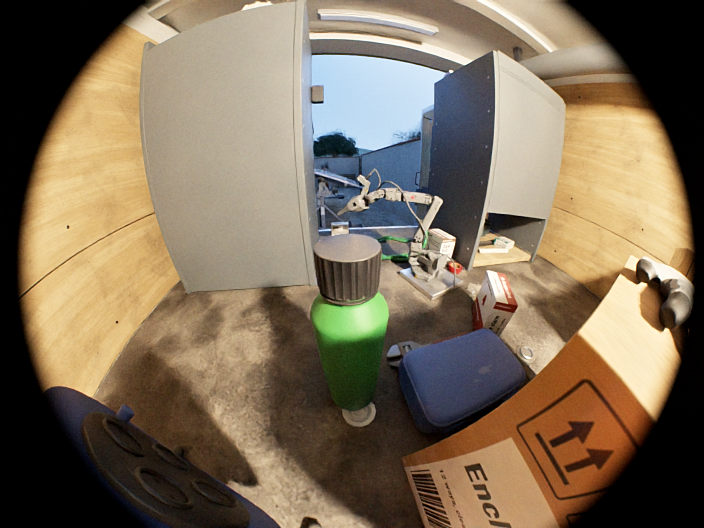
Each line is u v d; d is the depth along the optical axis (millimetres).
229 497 70
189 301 461
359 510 113
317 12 300
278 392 270
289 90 286
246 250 460
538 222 614
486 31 275
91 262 182
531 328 359
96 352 158
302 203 426
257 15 154
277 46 219
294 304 481
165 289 477
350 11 301
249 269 489
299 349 357
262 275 505
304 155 390
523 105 326
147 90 167
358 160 9240
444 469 82
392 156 4437
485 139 421
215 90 242
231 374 285
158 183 310
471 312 439
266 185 389
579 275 512
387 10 293
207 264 456
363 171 8266
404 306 474
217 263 461
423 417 188
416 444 194
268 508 101
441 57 520
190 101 236
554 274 584
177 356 290
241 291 522
